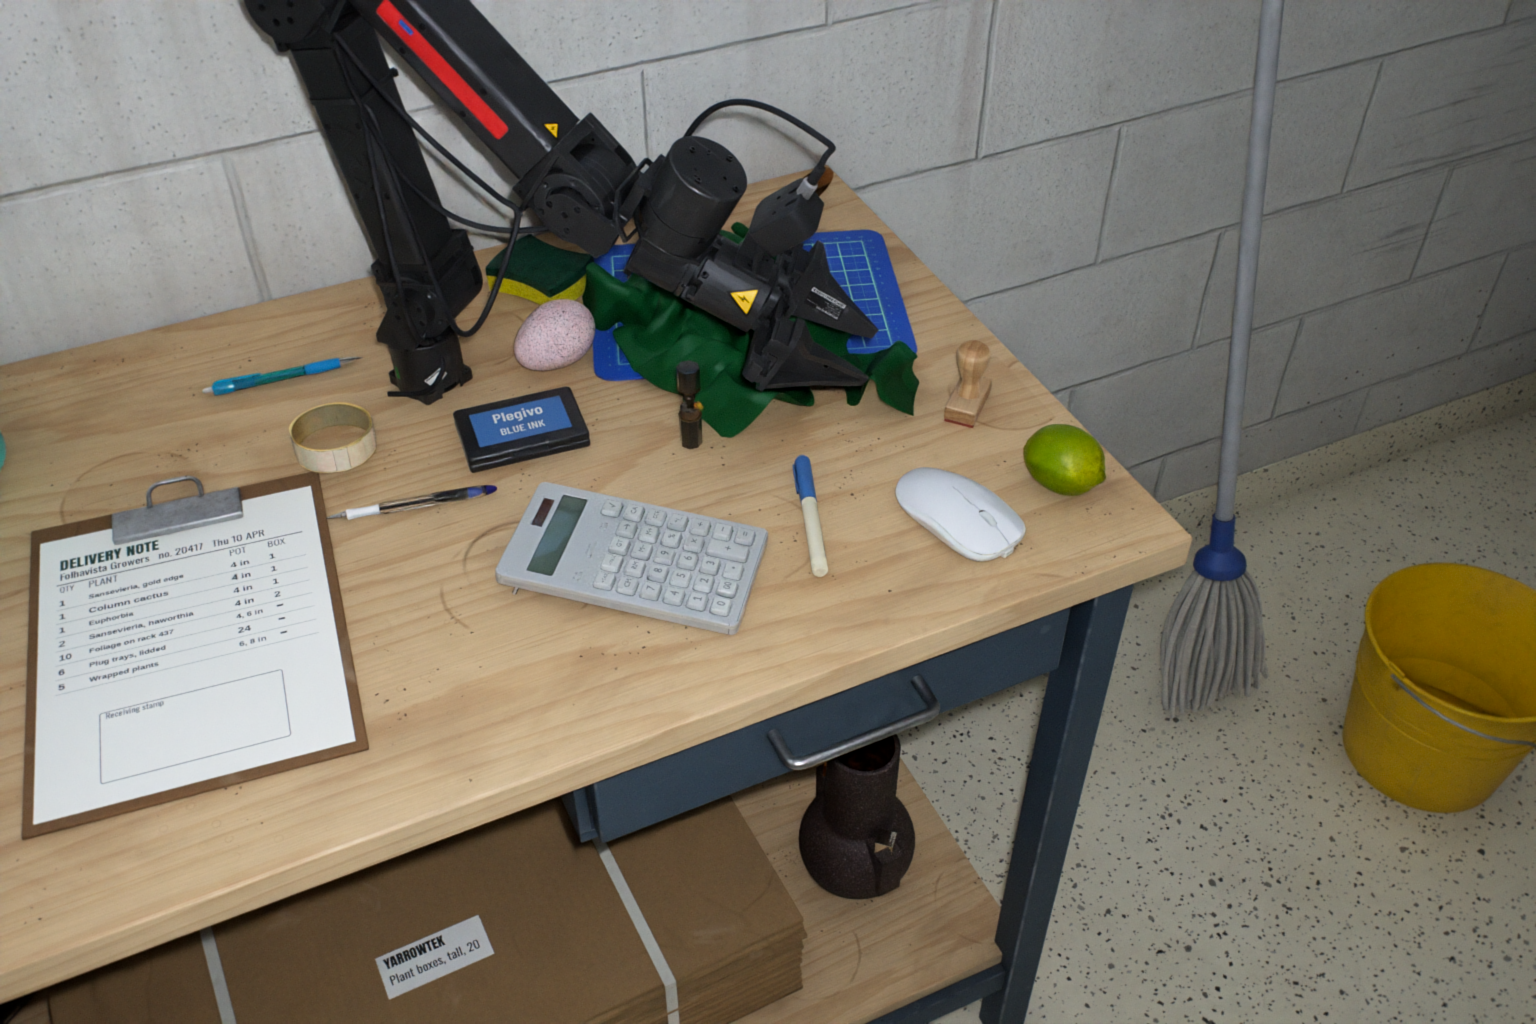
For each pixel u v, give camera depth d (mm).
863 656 1077
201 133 1288
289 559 1145
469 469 1229
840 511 1191
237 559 1146
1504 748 1867
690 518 1161
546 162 1076
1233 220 1958
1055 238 1833
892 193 1672
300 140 1330
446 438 1259
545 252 1418
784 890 1540
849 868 1625
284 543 1159
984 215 1756
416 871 1558
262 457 1241
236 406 1291
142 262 1339
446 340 1266
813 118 1558
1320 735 2099
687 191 1033
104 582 1128
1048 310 1913
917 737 2097
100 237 1308
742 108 1512
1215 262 1997
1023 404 1291
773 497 1203
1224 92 1799
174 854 954
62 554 1150
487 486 1200
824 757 1124
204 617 1101
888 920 1680
